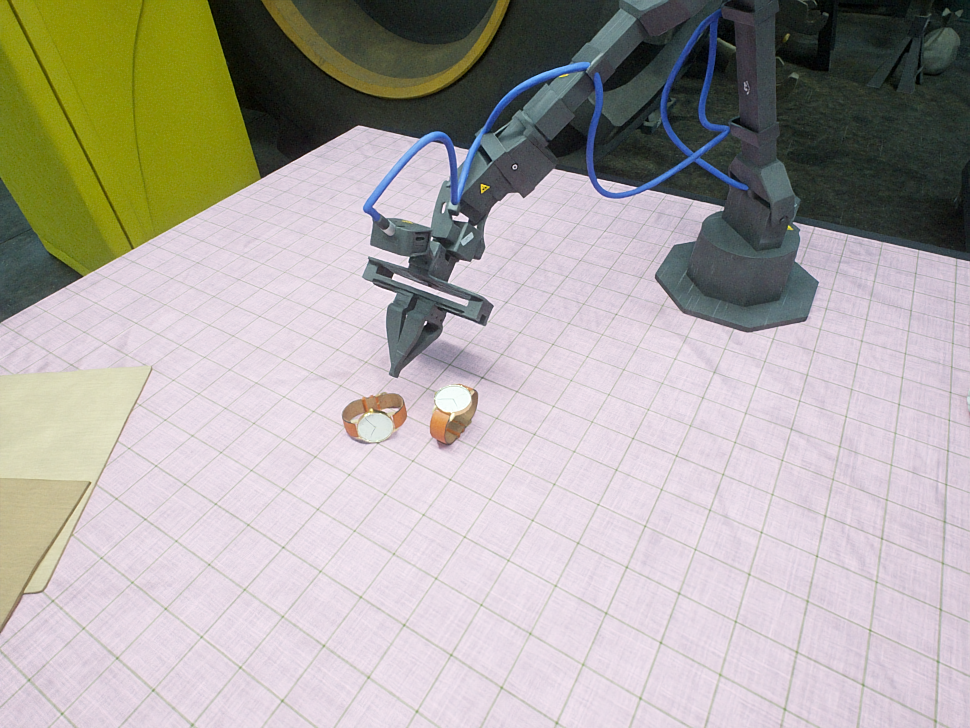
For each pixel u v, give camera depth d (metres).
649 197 1.013
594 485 0.589
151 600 0.519
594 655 0.471
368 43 2.156
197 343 0.774
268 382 0.715
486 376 0.708
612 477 0.595
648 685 0.454
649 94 1.706
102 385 0.714
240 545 0.555
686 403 0.664
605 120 1.692
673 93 3.320
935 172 2.523
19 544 0.554
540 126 0.587
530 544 0.545
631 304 0.799
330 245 0.939
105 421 0.670
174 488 0.606
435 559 0.537
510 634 0.486
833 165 2.606
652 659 0.468
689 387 0.682
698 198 1.010
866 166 2.587
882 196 2.391
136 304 0.843
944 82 3.284
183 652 0.485
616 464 0.607
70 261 2.162
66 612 0.514
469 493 0.588
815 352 0.717
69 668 0.480
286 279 0.874
